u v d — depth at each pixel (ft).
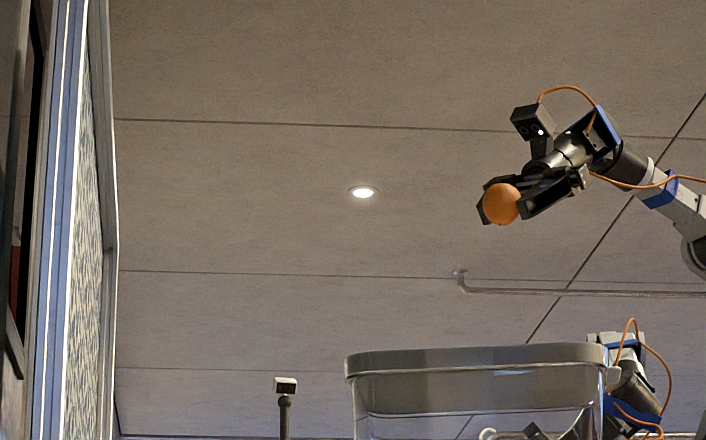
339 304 17.703
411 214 15.060
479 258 16.284
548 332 18.857
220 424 23.165
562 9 11.205
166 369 20.244
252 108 12.750
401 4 11.123
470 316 18.196
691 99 12.655
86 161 7.559
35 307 4.922
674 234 15.672
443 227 15.406
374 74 12.187
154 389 21.207
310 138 13.335
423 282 17.001
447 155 13.713
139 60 11.899
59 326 4.910
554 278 16.931
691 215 6.751
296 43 11.676
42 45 10.333
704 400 22.239
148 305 17.671
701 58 11.950
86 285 7.959
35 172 10.164
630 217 15.202
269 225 15.298
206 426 23.282
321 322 18.347
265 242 15.753
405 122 13.046
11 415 9.411
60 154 5.145
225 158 13.719
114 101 12.582
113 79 12.201
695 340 19.302
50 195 5.065
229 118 12.928
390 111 12.837
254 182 14.251
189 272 16.619
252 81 12.277
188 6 11.107
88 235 8.004
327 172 14.048
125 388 21.151
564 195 6.124
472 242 15.822
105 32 7.182
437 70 12.131
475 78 12.270
